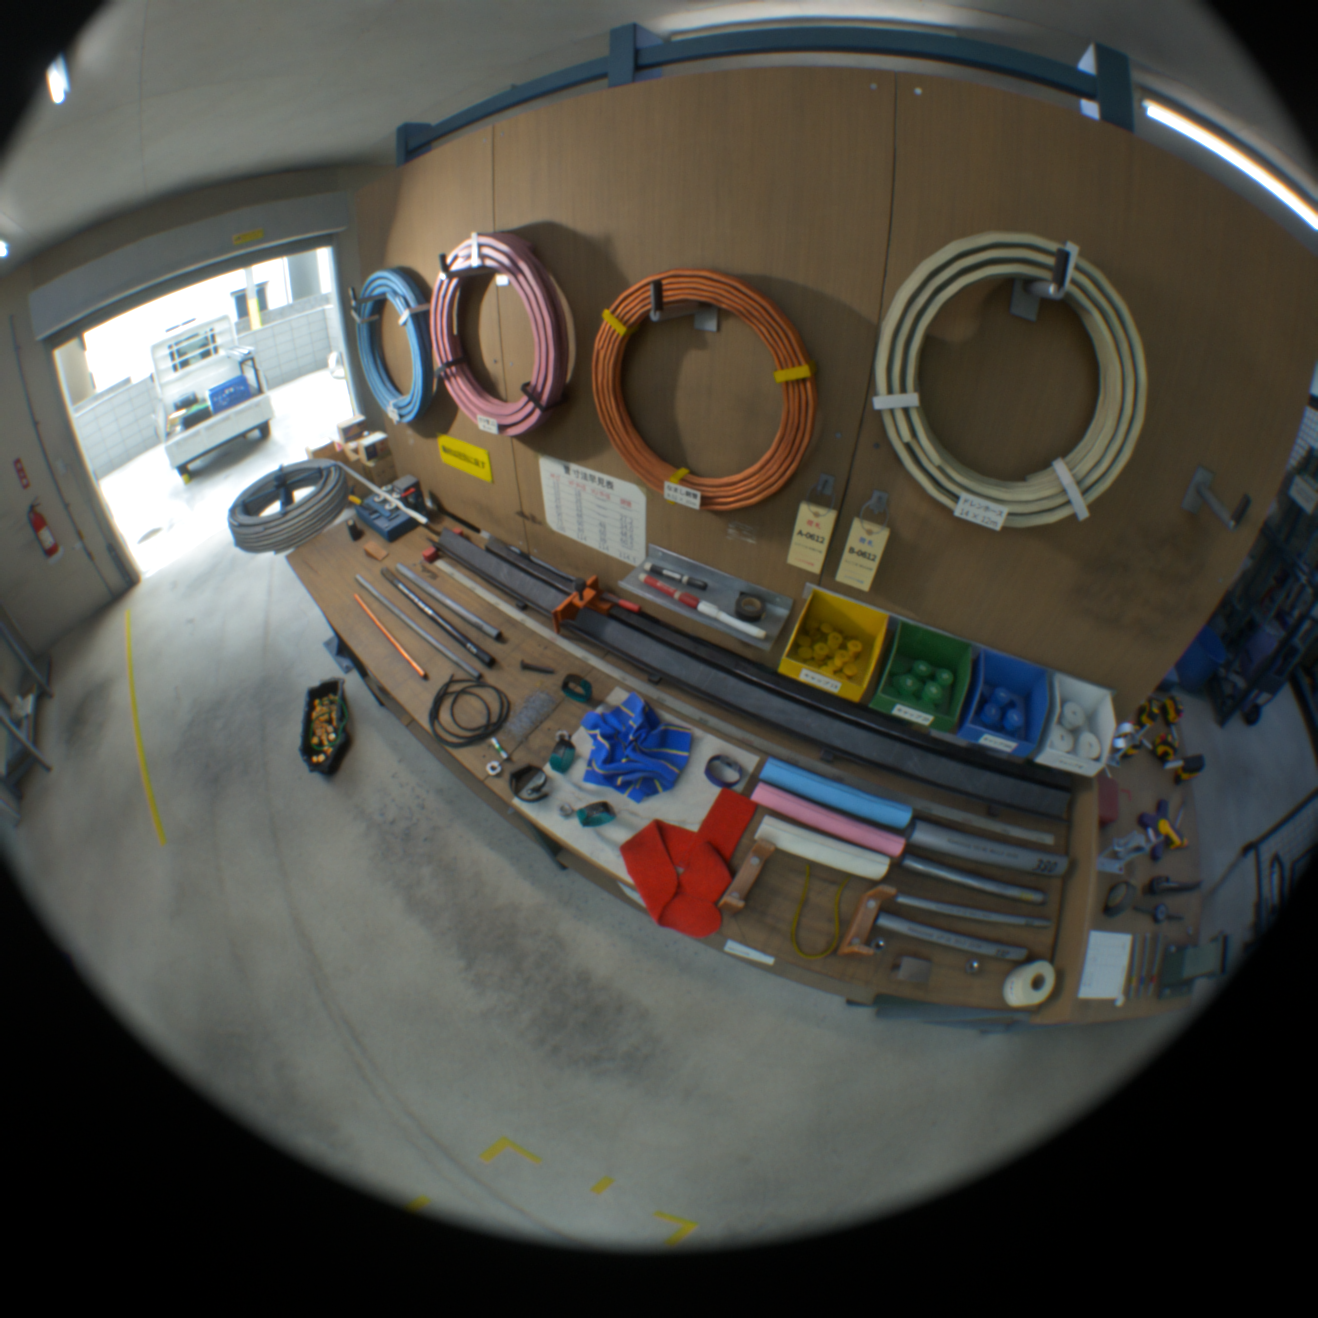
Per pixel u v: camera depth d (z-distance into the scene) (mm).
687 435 795
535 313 757
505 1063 535
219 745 1236
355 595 1075
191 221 1618
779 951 448
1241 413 231
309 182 2349
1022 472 500
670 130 541
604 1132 349
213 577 2182
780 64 1491
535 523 1172
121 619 1611
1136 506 398
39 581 1015
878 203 457
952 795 644
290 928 713
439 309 920
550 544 1177
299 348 6633
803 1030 652
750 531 814
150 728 1118
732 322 654
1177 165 166
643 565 954
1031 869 437
